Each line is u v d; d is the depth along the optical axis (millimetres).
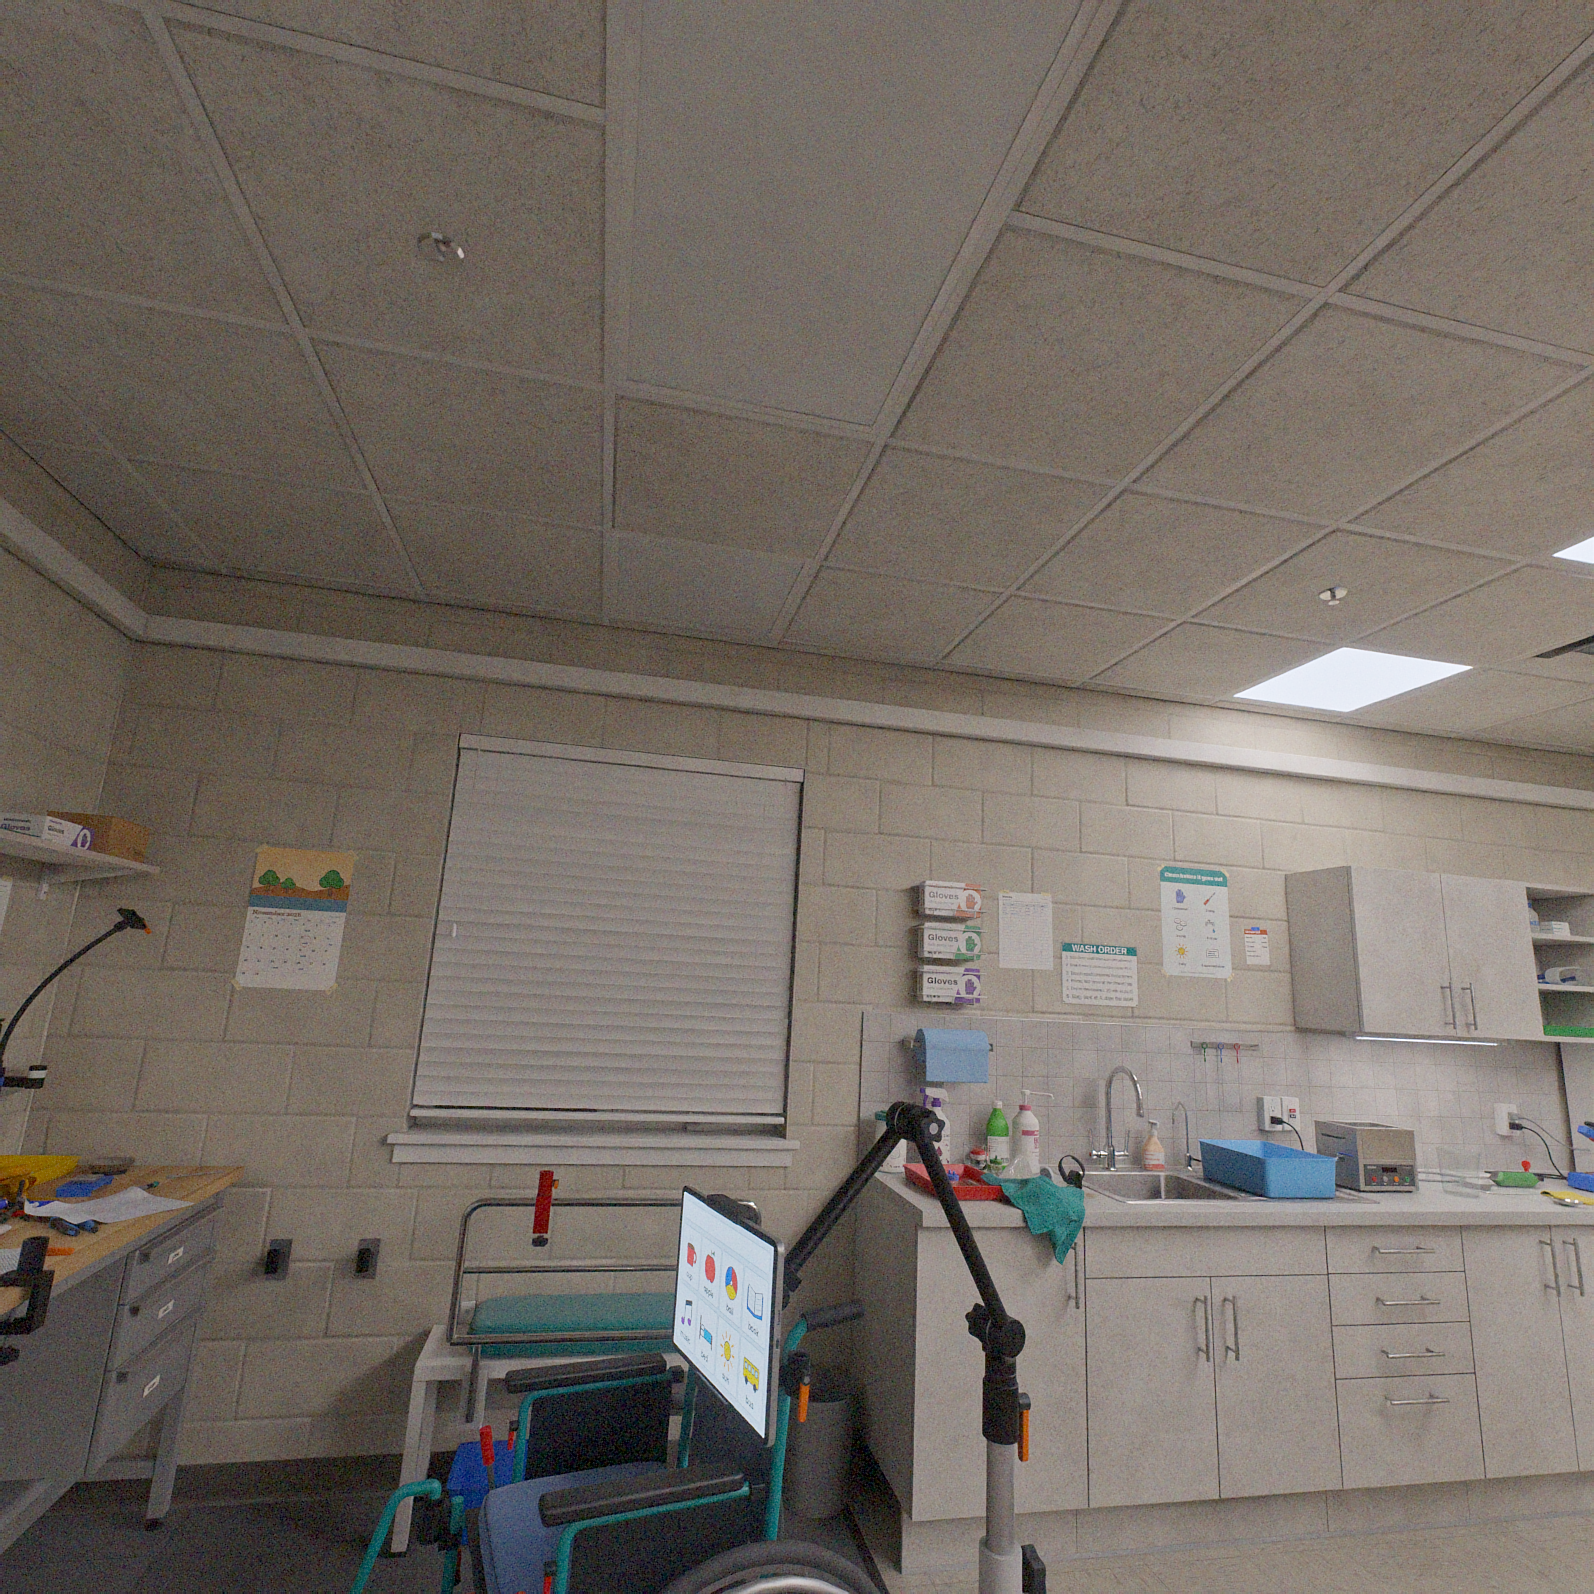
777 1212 2843
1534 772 3903
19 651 2252
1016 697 3407
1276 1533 2475
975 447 1976
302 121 1292
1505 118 1201
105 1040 2535
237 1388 2445
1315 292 1508
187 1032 2583
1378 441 1881
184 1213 2239
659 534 2438
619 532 2450
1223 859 3466
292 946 2687
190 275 1596
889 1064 3009
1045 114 1229
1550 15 1071
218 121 1299
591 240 1474
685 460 2084
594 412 1925
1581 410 1754
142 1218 1973
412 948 2760
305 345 1771
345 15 1144
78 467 2255
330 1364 2500
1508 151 1241
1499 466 1944
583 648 3070
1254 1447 2443
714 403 1884
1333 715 3631
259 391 1913
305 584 2885
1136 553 2402
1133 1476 2356
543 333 1695
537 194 1392
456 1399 2550
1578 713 3447
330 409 1972
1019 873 3264
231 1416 2428
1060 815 3348
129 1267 1994
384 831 2810
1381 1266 2635
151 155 1360
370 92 1243
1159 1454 2383
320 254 1533
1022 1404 1022
